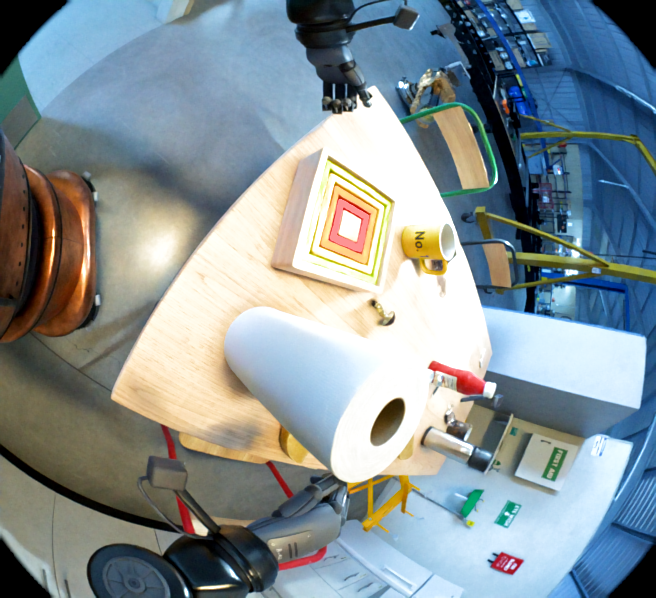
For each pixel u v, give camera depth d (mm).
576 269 1707
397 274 523
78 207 413
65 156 439
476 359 1015
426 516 1777
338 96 257
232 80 800
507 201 3897
